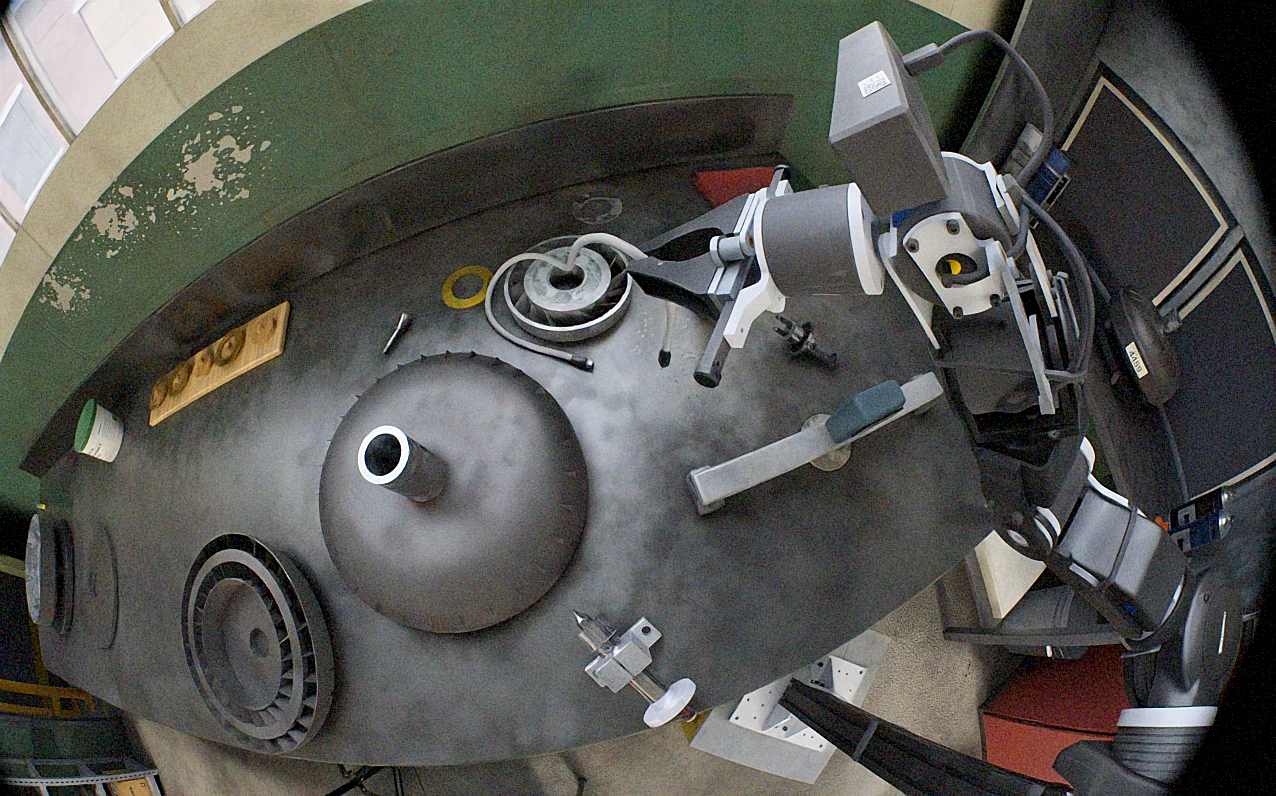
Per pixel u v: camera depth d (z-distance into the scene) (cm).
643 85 44.5
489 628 32.2
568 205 54.1
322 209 44.0
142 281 36.1
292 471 40.0
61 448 44.3
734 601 31.7
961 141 59.7
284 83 27.6
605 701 28.8
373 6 24.7
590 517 36.1
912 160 6.9
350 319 48.8
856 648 60.1
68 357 33.2
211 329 50.6
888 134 6.7
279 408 43.9
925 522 32.0
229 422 43.8
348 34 26.4
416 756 26.4
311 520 37.3
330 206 44.2
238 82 24.0
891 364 39.9
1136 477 27.8
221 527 37.2
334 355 46.4
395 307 48.7
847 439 30.5
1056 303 9.4
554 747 27.0
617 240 25.9
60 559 30.8
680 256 25.4
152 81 16.0
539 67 38.8
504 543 29.8
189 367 48.2
